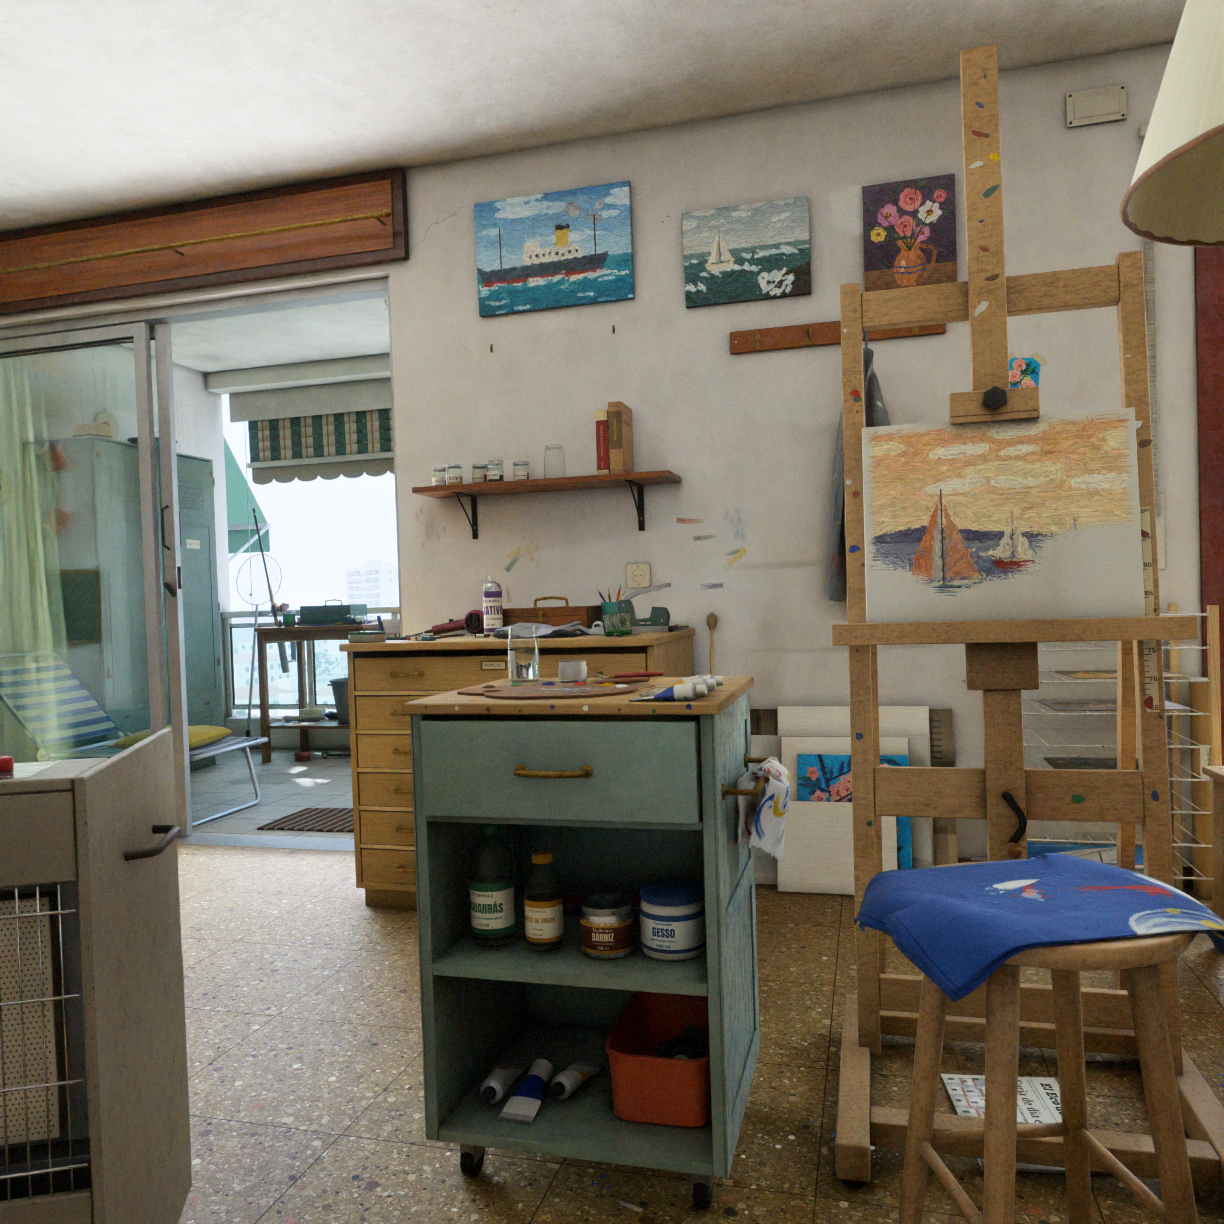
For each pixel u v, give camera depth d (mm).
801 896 2874
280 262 3511
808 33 2664
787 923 2644
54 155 3228
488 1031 1676
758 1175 1505
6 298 3843
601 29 2614
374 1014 2143
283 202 3501
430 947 1471
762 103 3037
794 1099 1727
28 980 1060
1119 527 1672
